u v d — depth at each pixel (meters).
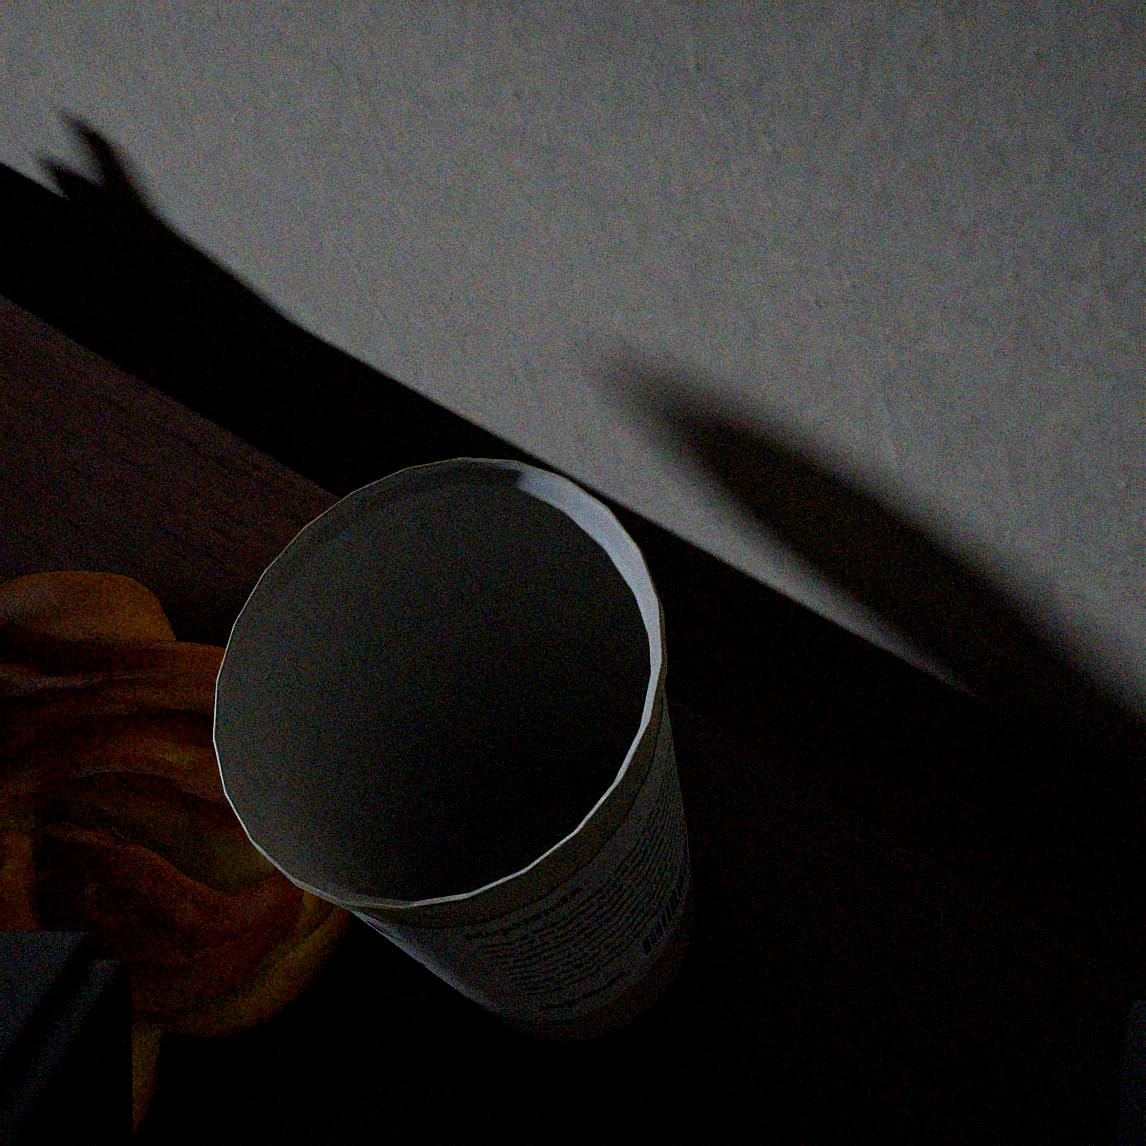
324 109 0.482
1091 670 0.447
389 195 0.496
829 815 0.467
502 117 0.428
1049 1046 0.430
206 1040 0.479
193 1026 0.464
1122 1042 0.426
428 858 0.461
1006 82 0.313
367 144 0.482
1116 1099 0.421
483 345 0.530
